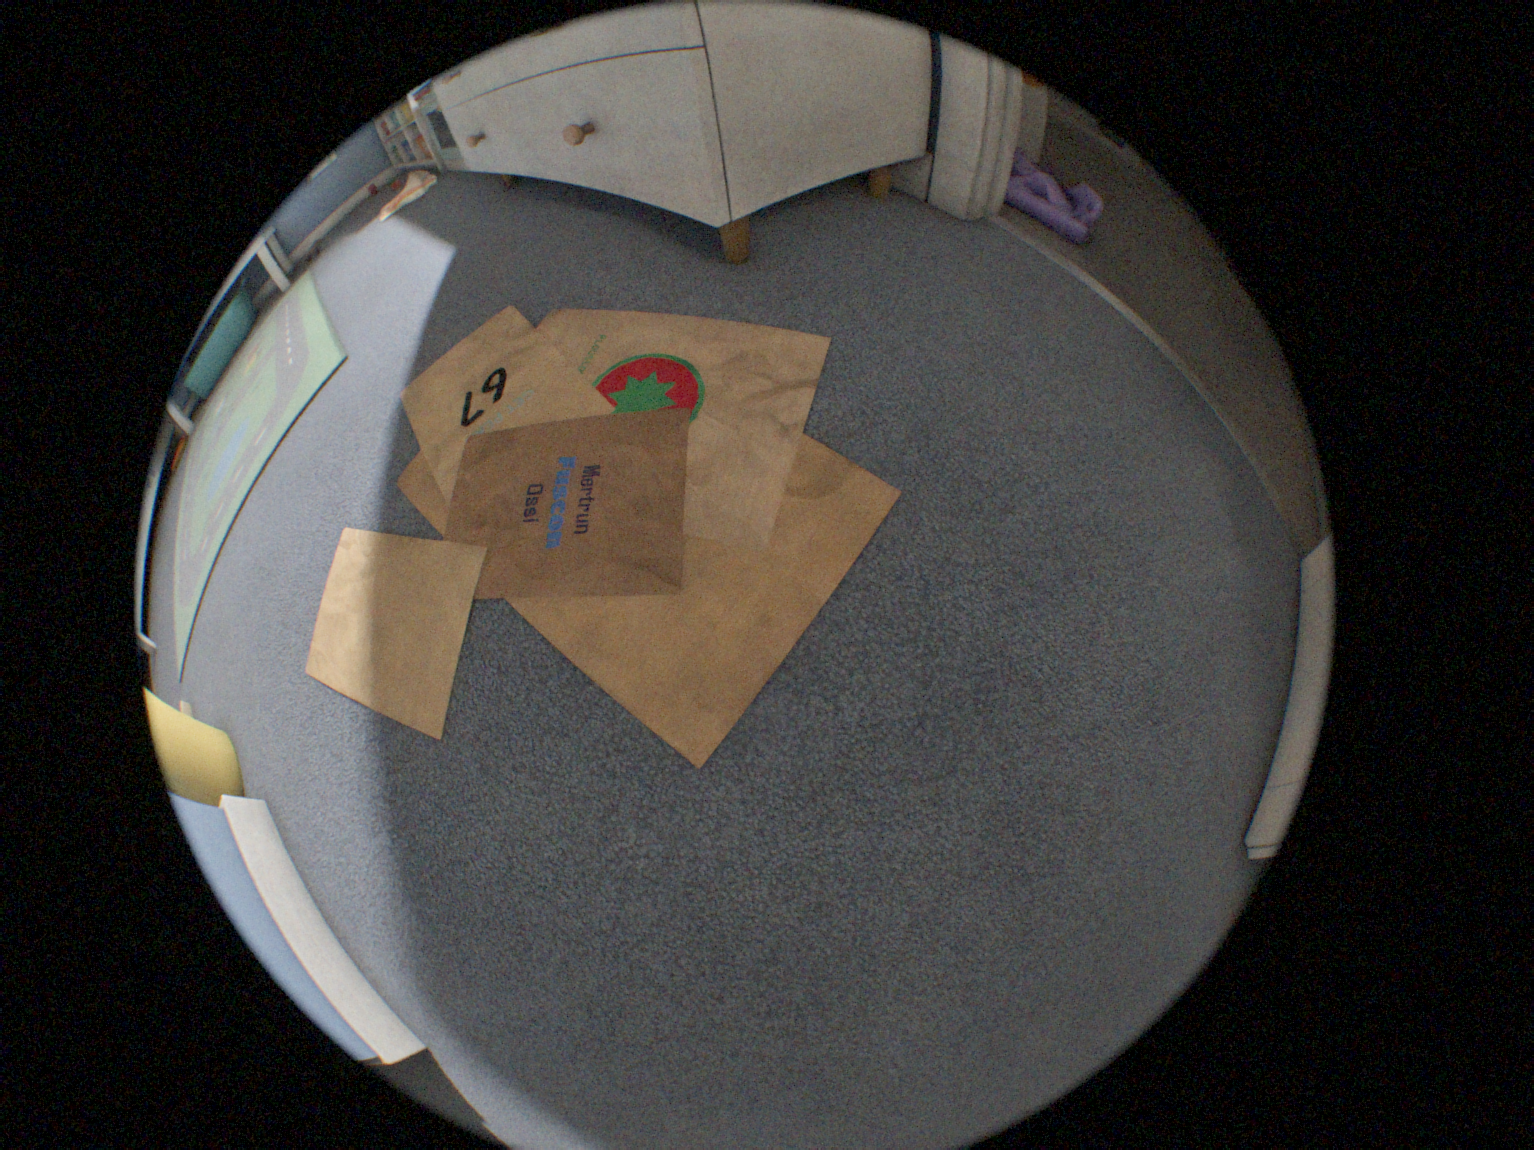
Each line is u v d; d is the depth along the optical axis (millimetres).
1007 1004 246
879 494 377
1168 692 306
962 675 334
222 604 436
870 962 279
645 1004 280
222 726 378
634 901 308
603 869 316
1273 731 258
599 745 343
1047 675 327
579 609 372
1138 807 283
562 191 598
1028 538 358
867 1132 203
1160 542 344
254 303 891
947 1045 240
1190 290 470
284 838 329
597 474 402
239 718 378
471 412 443
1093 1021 208
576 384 434
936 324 430
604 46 169
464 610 380
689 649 356
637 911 305
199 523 513
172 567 525
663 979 287
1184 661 311
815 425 402
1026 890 280
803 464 390
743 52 183
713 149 287
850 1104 226
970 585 352
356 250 733
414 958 291
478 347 477
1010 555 356
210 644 421
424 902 311
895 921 287
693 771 333
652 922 302
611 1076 253
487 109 333
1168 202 762
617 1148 203
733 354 430
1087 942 252
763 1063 255
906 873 298
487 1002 279
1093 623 333
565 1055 261
